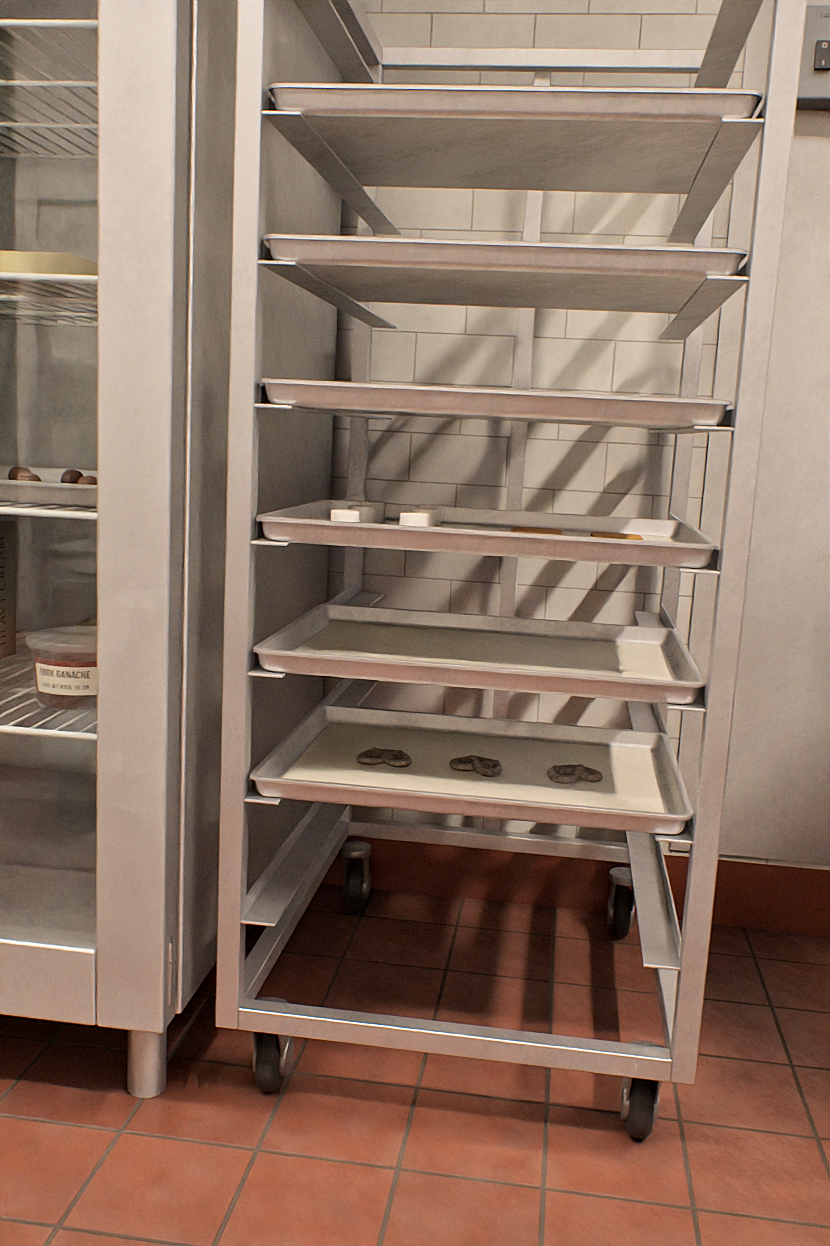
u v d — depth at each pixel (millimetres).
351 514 1186
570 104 1030
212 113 1105
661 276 1053
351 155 1218
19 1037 1398
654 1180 1189
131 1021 1171
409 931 1752
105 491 1079
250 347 1097
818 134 1617
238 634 1148
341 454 1792
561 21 1642
